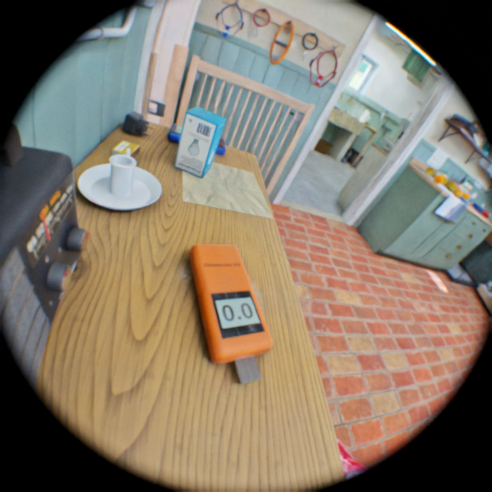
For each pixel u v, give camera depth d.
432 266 2.575
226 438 0.172
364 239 2.423
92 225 0.277
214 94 1.540
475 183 2.215
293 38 1.338
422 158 2.016
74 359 0.171
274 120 1.585
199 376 0.202
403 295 1.925
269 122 1.711
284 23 1.229
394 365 1.312
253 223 0.413
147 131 0.529
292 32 1.259
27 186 0.126
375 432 0.958
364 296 1.703
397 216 2.080
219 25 1.257
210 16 1.215
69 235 0.187
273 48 1.375
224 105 1.598
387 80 4.007
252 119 1.685
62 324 0.186
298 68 1.463
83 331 0.190
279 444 0.181
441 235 2.090
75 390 0.156
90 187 0.320
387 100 4.283
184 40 1.196
